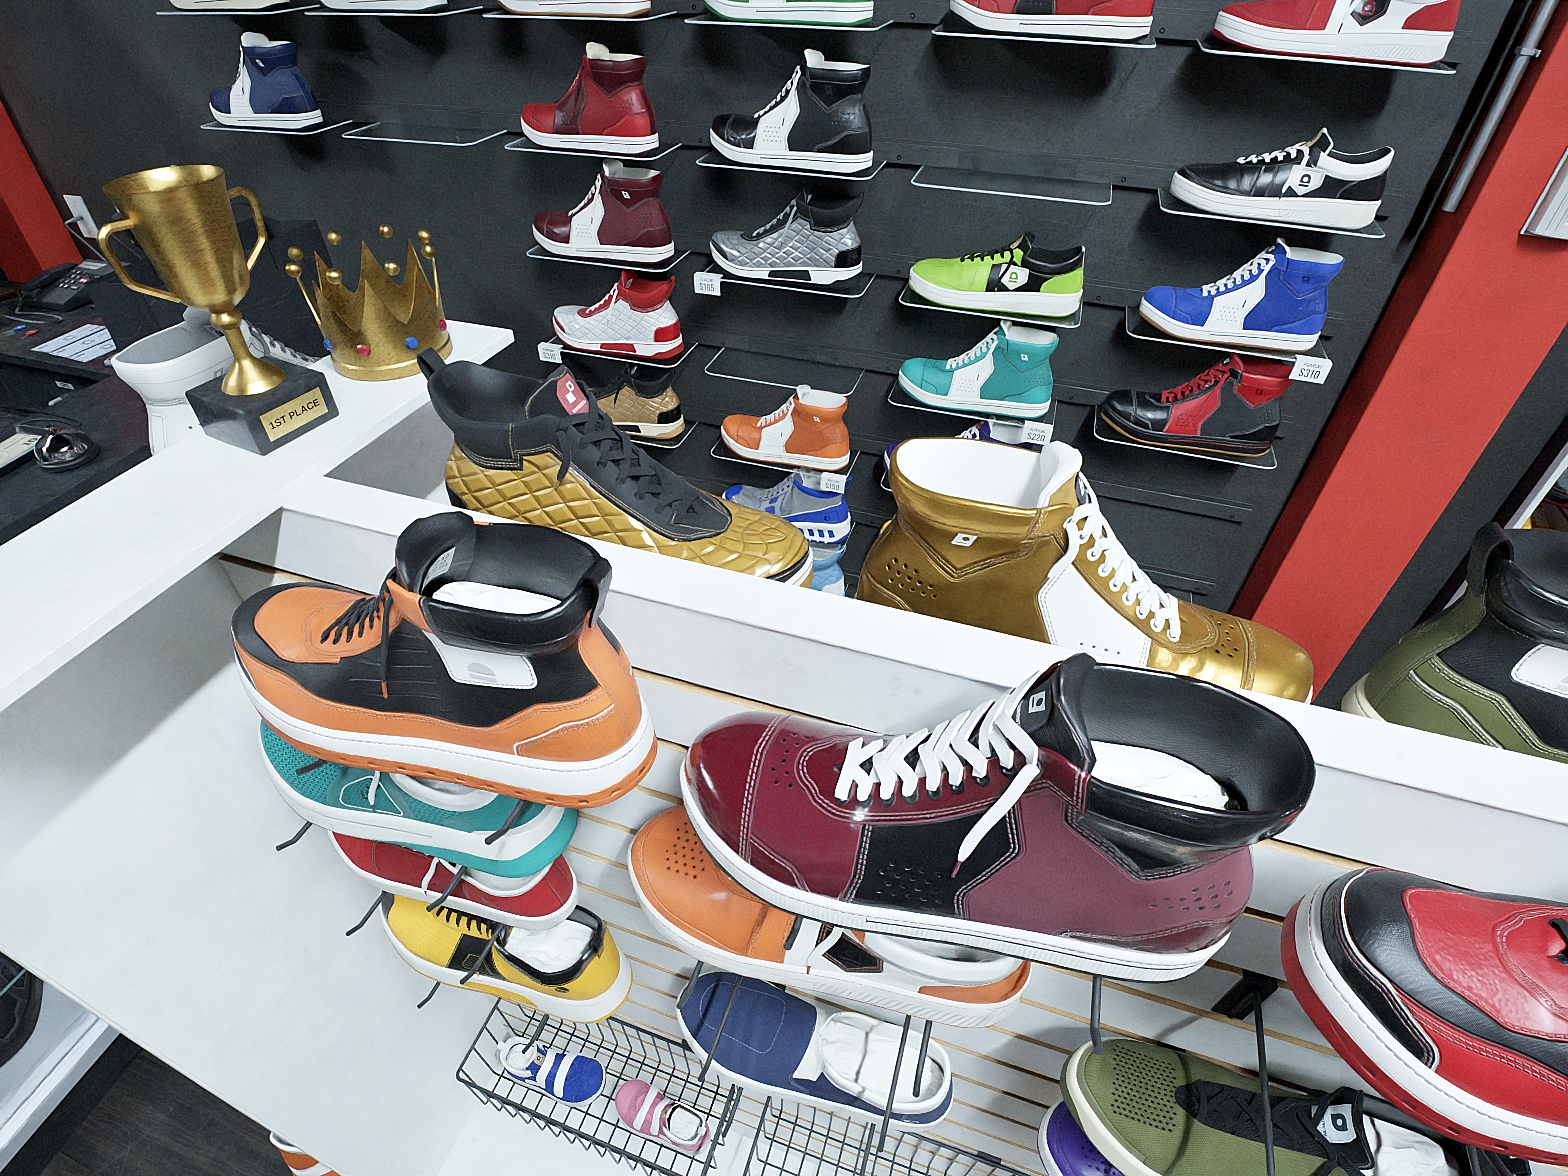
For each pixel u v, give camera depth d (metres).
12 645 0.441
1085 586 0.487
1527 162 1.010
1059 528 0.464
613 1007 0.803
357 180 1.761
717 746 0.439
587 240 1.533
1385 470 1.324
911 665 0.461
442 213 1.745
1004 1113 0.856
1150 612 0.499
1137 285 1.378
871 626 0.478
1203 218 1.283
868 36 1.274
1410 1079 0.340
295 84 1.532
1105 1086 0.584
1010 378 1.444
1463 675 0.437
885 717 0.498
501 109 1.547
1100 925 0.373
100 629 0.462
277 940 0.810
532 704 0.428
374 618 0.445
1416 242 1.204
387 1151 1.091
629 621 0.522
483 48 1.484
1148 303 1.301
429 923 0.816
